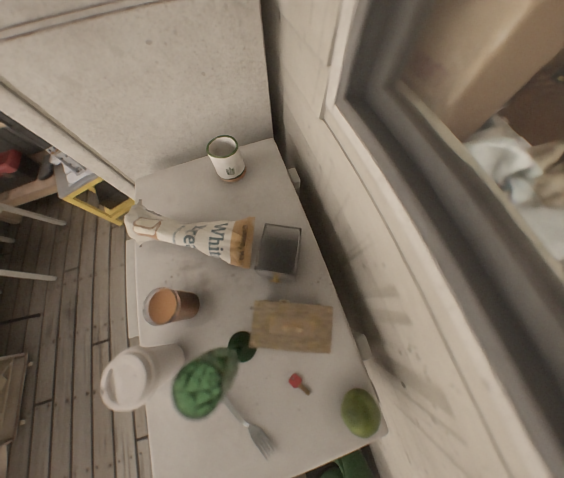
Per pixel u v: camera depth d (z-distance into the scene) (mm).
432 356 248
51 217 1454
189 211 486
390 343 365
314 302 402
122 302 1198
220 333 381
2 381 936
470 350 186
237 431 317
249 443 310
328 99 322
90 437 921
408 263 260
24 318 1079
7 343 1094
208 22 340
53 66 312
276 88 615
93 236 1382
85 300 1202
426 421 304
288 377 350
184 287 416
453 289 193
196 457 302
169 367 300
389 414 479
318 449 305
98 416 959
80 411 966
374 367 504
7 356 966
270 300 405
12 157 1176
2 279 1256
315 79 335
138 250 449
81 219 1441
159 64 373
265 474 293
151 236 360
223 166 458
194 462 299
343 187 377
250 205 489
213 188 511
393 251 282
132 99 413
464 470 229
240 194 502
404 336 302
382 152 242
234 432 316
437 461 296
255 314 284
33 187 1277
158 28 323
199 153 630
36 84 324
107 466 875
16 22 254
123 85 382
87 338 1113
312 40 288
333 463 882
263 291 412
